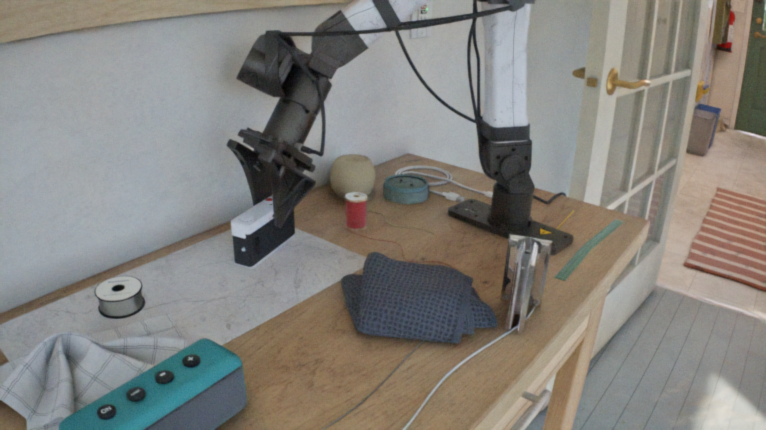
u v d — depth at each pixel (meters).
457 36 1.279
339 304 0.694
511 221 0.873
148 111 0.731
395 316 0.620
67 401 0.471
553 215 0.965
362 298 0.651
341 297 0.709
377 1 0.726
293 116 0.756
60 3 0.574
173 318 0.644
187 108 0.780
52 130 0.626
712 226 2.909
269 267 0.767
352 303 0.672
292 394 0.542
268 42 0.730
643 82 1.290
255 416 0.510
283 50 0.745
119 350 0.546
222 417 0.481
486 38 0.790
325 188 1.038
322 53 0.731
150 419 0.413
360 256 0.806
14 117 0.581
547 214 0.968
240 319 0.652
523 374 0.585
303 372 0.574
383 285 0.653
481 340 0.636
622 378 1.778
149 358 0.562
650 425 1.567
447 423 0.514
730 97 5.025
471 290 0.728
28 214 0.626
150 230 0.783
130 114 0.710
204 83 0.791
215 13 0.771
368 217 0.930
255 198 0.800
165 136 0.763
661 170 1.872
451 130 1.365
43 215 0.643
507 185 0.846
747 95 4.912
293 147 0.749
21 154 0.600
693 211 3.124
